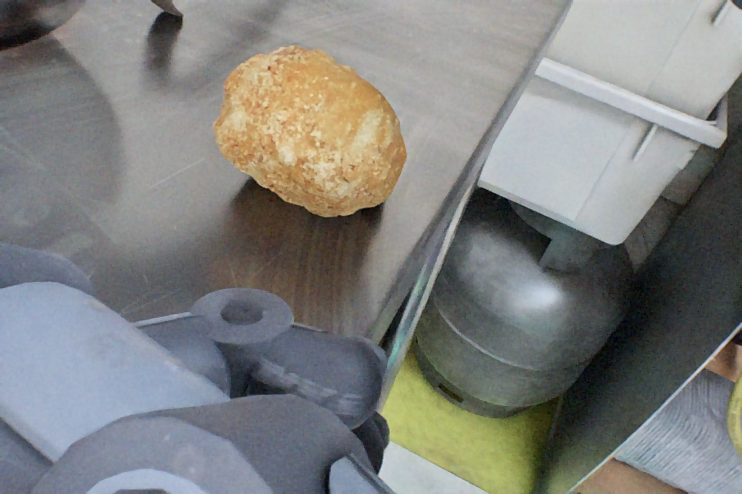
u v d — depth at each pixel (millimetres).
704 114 809
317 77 192
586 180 920
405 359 1370
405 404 1290
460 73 341
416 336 1303
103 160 236
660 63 786
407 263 230
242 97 203
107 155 238
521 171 958
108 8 314
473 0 416
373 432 107
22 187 218
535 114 891
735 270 841
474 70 347
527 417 1327
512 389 1179
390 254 231
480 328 1113
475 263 1091
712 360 867
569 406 1313
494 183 993
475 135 300
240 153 205
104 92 265
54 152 234
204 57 300
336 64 199
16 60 269
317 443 54
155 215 221
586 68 830
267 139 196
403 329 763
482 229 1122
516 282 1059
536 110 886
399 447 1223
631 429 948
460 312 1132
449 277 1136
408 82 323
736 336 890
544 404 1360
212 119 267
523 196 985
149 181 233
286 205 239
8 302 55
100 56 283
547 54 841
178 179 237
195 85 282
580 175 920
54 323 55
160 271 204
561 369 1142
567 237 1015
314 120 189
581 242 1017
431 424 1269
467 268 1098
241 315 96
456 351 1181
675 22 751
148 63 287
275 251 221
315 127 189
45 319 55
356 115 196
